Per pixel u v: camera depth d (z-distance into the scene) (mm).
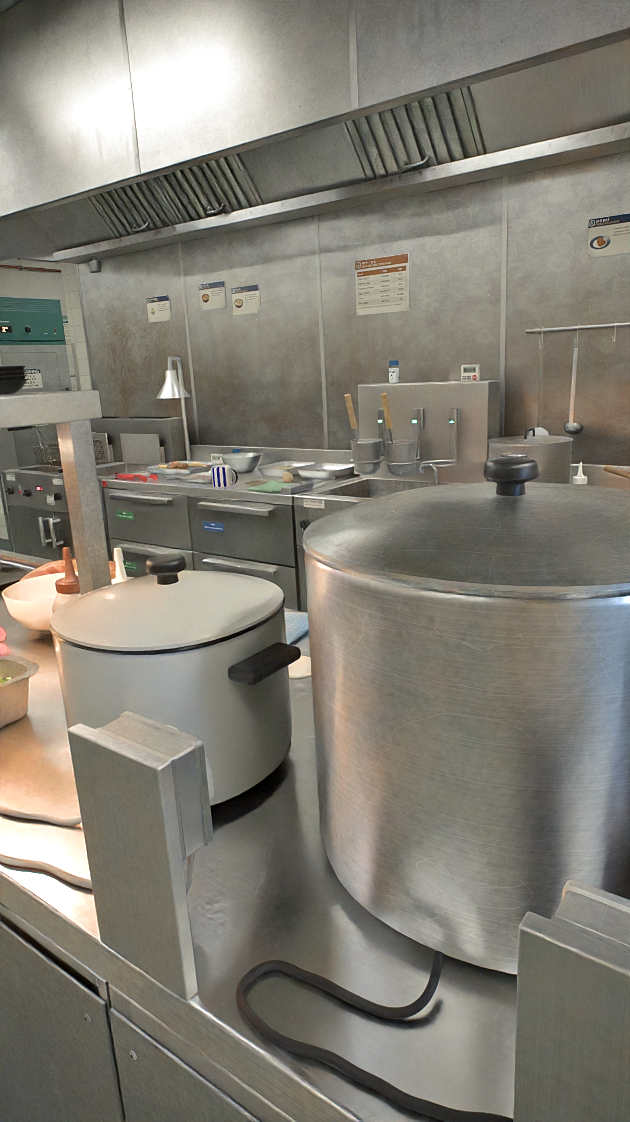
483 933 490
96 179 2536
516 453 2348
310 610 559
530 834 460
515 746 445
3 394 886
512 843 464
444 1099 428
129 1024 555
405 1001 494
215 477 3026
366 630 484
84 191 2590
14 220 3867
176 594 721
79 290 4253
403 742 485
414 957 531
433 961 501
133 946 527
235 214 3242
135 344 4081
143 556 3400
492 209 2719
